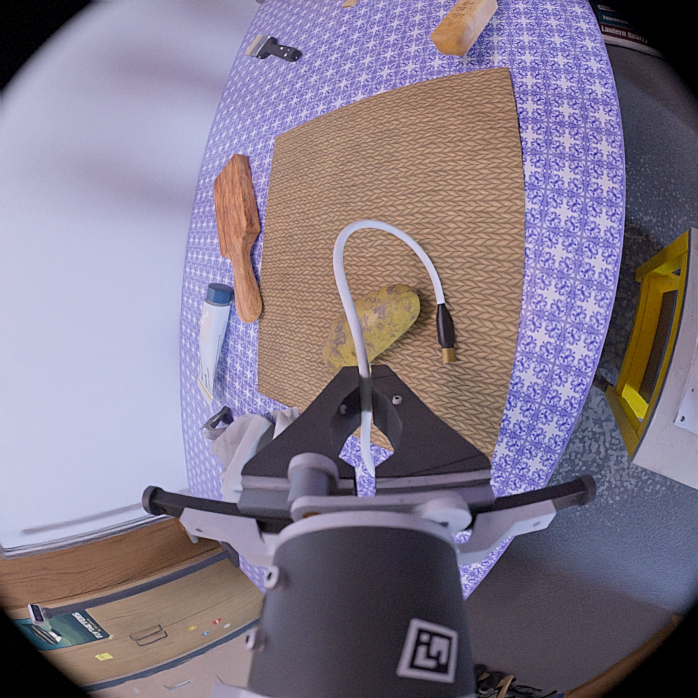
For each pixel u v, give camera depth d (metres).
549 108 0.138
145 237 0.454
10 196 0.218
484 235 0.189
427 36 0.179
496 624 0.847
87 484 0.455
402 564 0.056
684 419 0.229
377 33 0.211
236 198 0.352
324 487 0.086
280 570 0.059
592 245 0.144
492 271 0.189
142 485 0.571
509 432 0.193
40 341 0.342
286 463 0.105
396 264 0.237
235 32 0.370
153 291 0.501
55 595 0.400
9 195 0.215
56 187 0.285
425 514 0.071
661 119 0.348
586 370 0.156
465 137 0.183
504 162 0.169
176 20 0.267
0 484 0.272
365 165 0.244
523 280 0.179
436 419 0.121
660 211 0.462
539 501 0.084
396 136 0.220
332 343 0.244
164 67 0.321
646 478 0.541
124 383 0.499
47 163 0.252
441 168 0.200
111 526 0.508
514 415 0.191
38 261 0.305
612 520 0.605
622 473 0.601
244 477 0.100
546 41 0.114
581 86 0.114
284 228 0.321
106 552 0.688
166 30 0.270
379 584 0.051
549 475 0.173
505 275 0.183
